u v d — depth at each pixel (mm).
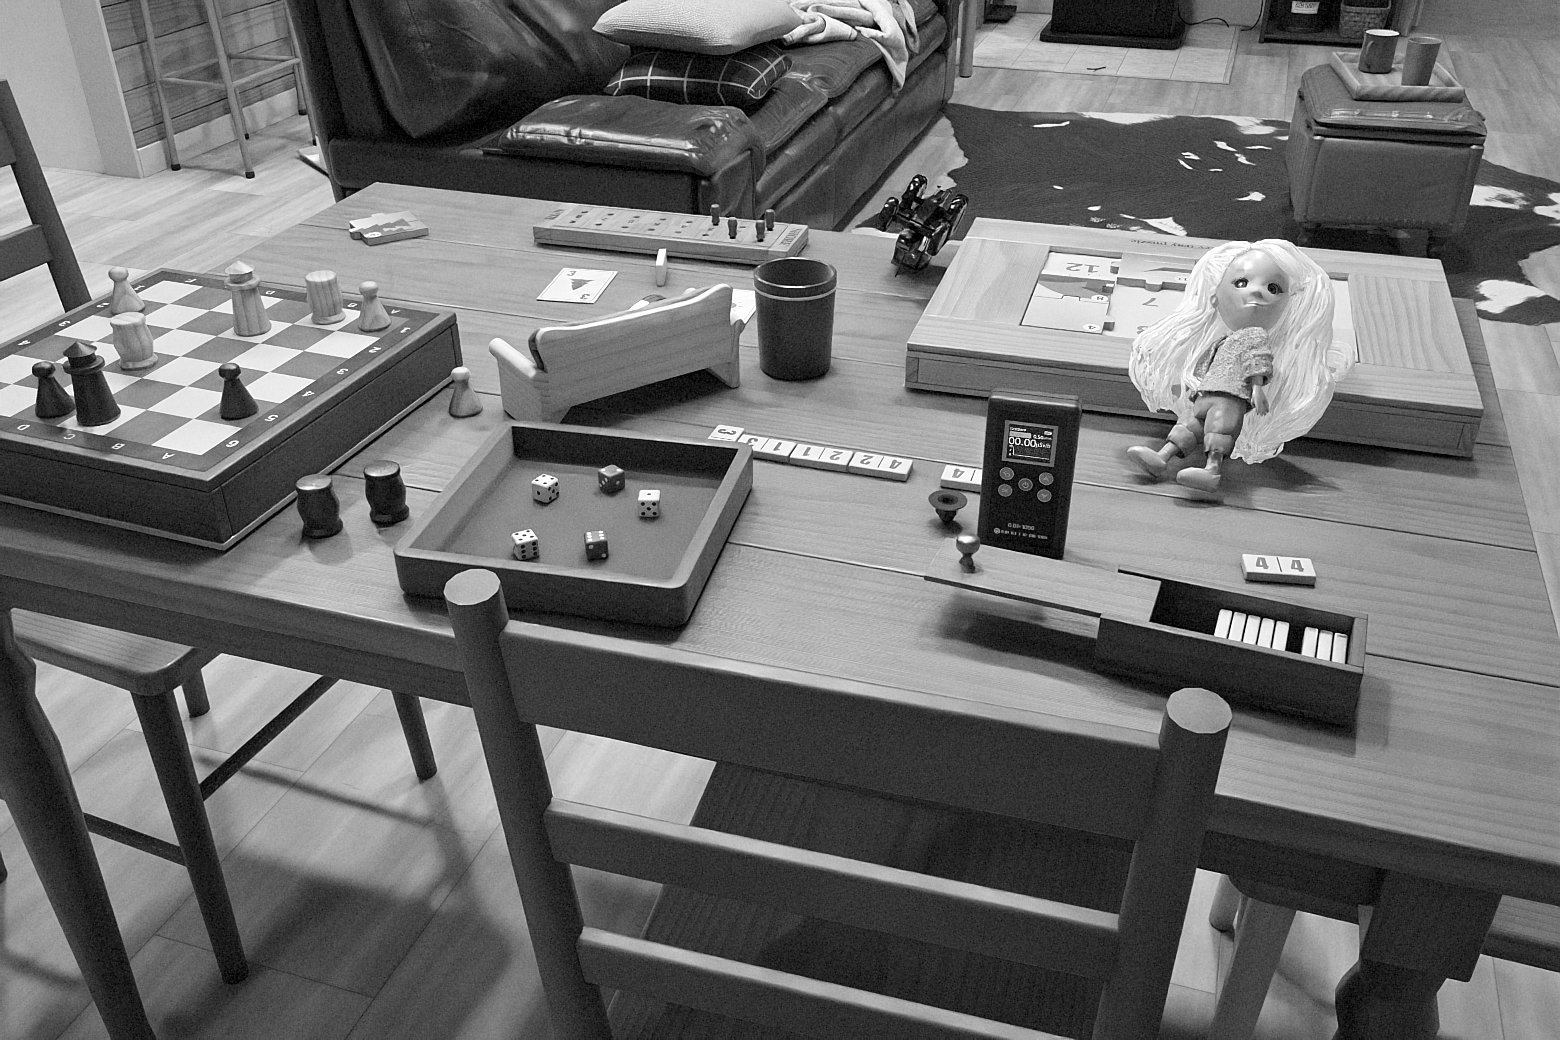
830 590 966
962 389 1221
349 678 1063
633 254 1539
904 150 4451
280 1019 1555
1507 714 848
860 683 653
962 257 1392
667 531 1019
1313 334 1087
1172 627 857
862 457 1116
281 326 1210
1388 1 5720
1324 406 1086
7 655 1207
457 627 687
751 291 1439
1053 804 653
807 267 1268
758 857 745
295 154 4430
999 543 1004
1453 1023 1546
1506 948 1084
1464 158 3334
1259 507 1061
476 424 1185
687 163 2651
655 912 1102
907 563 995
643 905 1697
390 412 1171
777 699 661
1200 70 5332
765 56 3168
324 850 1780
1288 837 786
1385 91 3372
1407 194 3405
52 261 1644
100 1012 1437
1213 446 1063
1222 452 1062
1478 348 1313
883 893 731
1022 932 719
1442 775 801
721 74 3056
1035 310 1273
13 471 1046
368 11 2715
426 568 941
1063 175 4203
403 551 944
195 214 3929
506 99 2938
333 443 1105
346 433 1118
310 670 1073
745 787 1225
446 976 1605
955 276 1347
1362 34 5651
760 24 3071
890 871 733
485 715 722
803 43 3715
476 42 2799
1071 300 1294
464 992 1586
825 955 1063
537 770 758
